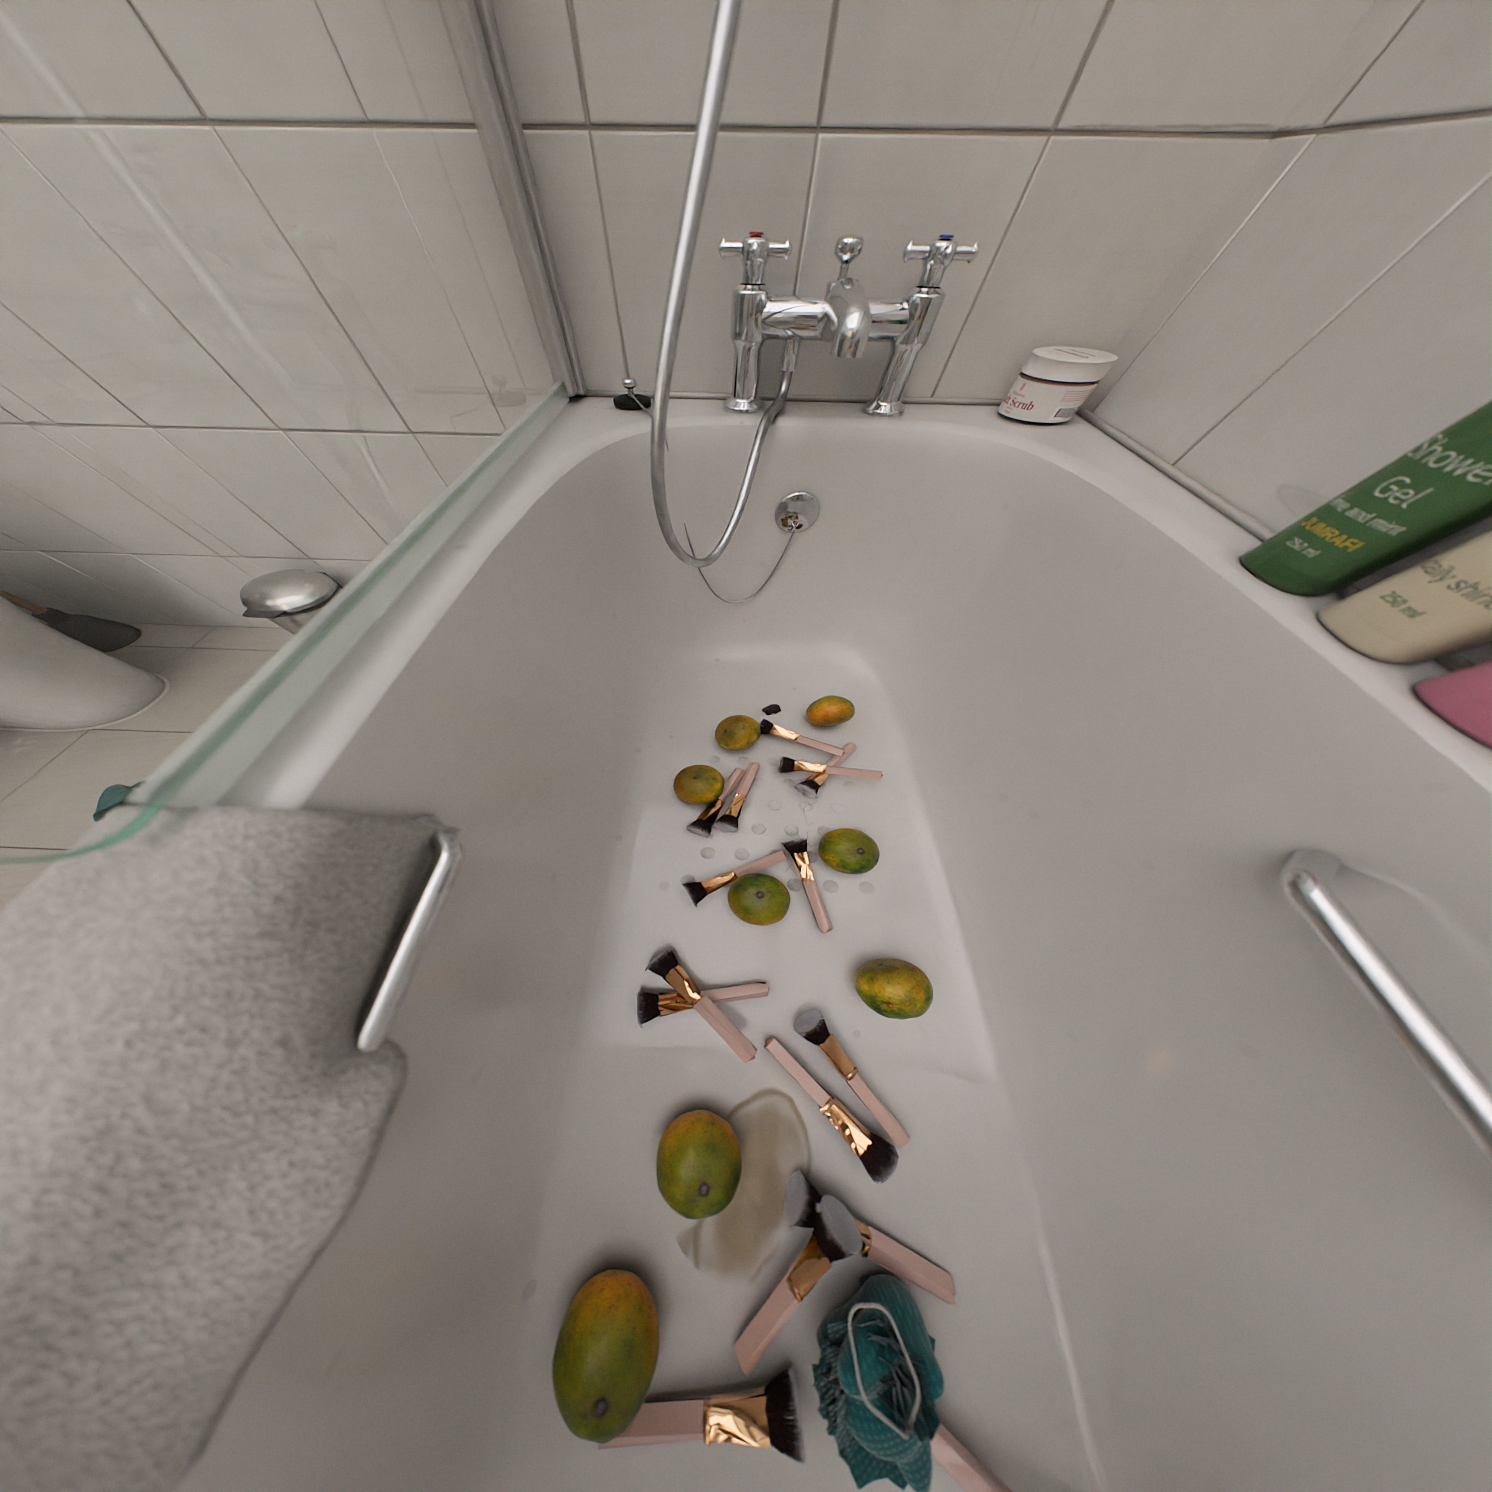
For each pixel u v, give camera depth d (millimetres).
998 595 485
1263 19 277
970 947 459
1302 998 230
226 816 152
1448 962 188
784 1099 394
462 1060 279
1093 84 301
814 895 487
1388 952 204
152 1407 116
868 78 302
